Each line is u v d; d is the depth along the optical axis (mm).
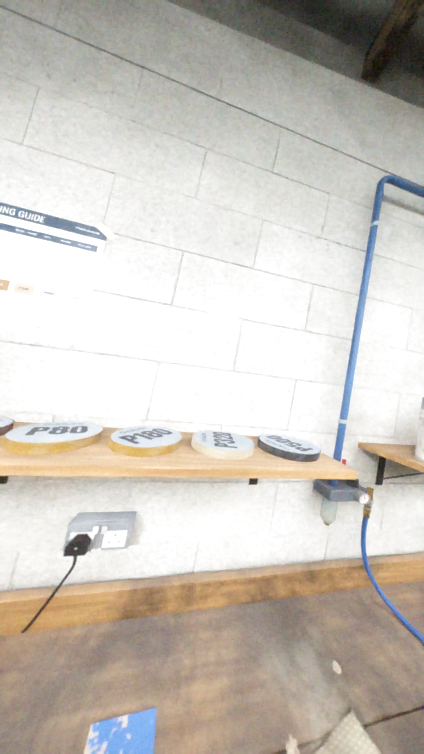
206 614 484
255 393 577
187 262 541
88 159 494
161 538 512
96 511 481
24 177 463
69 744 298
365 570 600
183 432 516
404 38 665
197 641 432
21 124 465
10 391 449
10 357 450
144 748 301
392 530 672
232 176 576
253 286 582
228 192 572
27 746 292
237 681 381
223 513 548
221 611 494
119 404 498
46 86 478
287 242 611
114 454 331
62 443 316
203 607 493
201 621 469
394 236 702
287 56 622
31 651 389
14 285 451
